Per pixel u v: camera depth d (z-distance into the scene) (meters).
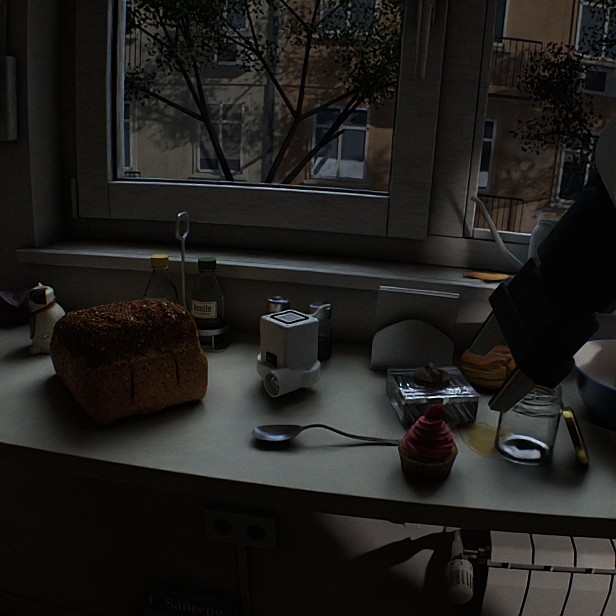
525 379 0.529
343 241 1.058
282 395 0.801
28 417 0.672
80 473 0.618
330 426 0.731
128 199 1.033
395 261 1.066
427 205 1.005
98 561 1.263
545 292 0.493
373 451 0.684
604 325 0.977
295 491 0.602
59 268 1.007
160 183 1.022
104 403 0.655
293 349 0.773
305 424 0.730
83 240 1.073
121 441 0.648
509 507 0.599
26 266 1.009
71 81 0.975
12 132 0.898
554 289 0.487
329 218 1.024
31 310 0.842
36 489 1.202
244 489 0.606
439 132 0.977
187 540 1.212
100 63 0.943
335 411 0.770
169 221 1.064
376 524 1.157
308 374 0.782
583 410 0.832
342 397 0.811
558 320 0.481
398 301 0.889
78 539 1.244
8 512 1.237
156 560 1.243
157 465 0.612
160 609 1.229
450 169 0.998
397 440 0.705
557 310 0.481
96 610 1.329
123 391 0.668
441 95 0.954
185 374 0.720
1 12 0.829
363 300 0.991
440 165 0.997
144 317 0.680
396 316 0.898
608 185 0.411
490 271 1.057
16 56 0.868
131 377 0.673
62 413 0.692
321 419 0.746
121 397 0.668
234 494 0.609
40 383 0.762
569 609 1.052
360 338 1.016
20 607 1.342
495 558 1.030
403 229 1.023
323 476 0.626
